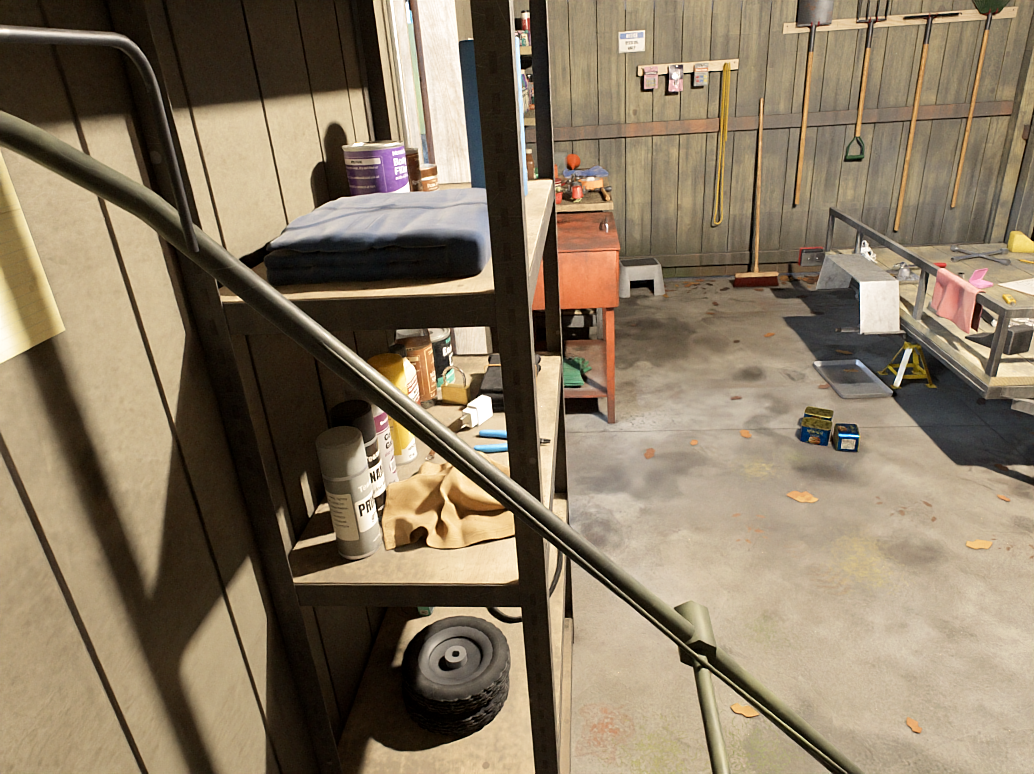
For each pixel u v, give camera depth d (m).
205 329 0.814
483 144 0.701
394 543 1.039
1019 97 4.570
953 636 1.996
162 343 0.753
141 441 0.714
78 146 0.635
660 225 5.198
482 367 1.641
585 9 4.634
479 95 0.682
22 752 0.557
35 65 0.588
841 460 2.880
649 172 5.043
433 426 0.532
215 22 0.879
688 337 4.249
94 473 0.645
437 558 1.005
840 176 4.953
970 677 1.864
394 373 1.182
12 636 0.550
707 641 0.595
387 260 0.830
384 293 0.791
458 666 1.252
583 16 4.652
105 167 0.464
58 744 0.594
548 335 1.692
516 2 4.648
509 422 0.835
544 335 4.437
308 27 1.179
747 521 2.545
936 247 3.993
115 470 0.674
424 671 1.234
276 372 1.025
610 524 2.581
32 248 0.574
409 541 1.040
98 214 0.659
